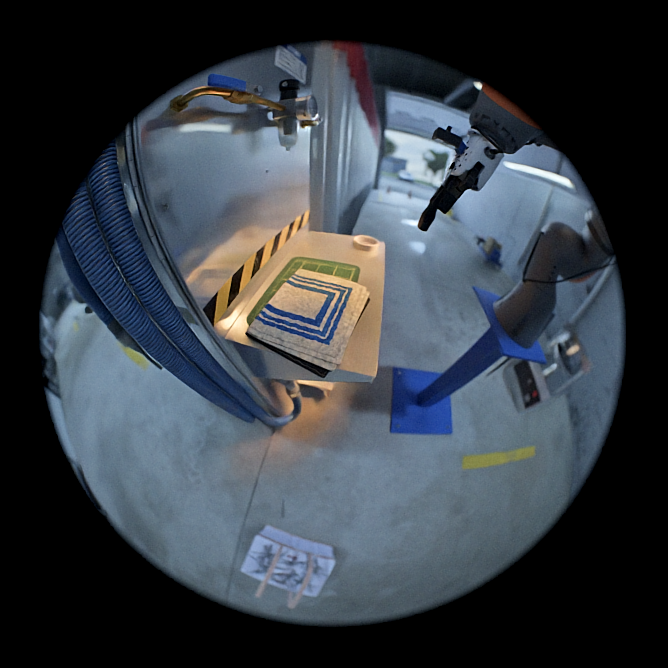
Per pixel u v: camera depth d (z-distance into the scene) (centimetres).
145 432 81.0
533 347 41.1
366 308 41.8
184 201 15.5
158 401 100.0
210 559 33.1
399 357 141.1
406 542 55.6
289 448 96.8
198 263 23.1
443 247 297.5
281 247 50.8
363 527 65.9
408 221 378.1
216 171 17.9
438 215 505.8
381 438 102.9
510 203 230.2
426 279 214.1
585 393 63.4
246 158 22.1
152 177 8.6
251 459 89.4
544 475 54.0
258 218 34.9
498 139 7.9
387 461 93.4
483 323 172.8
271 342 33.4
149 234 13.6
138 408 90.9
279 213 42.8
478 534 44.9
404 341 151.0
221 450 89.5
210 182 18.1
